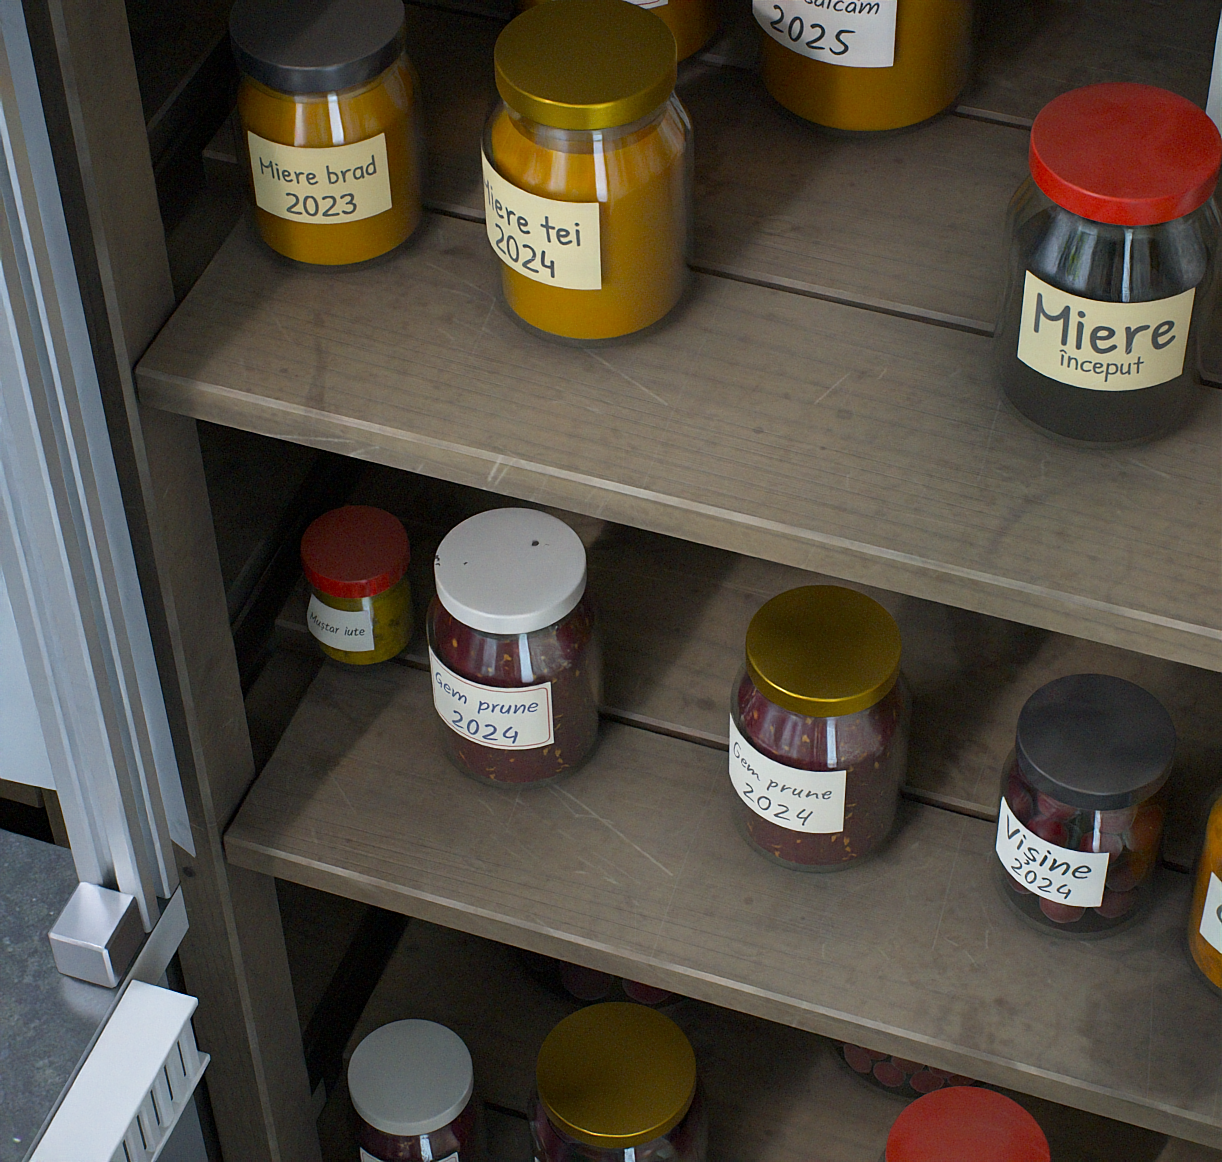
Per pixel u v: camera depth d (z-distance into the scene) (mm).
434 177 1165
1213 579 1004
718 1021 1652
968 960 1238
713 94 1199
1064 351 1015
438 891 1269
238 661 1419
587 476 1045
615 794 1305
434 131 1186
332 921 1706
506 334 1099
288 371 1087
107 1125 1147
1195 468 1042
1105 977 1231
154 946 1214
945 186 1155
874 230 1137
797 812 1236
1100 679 1216
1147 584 1003
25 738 1241
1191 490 1034
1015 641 1363
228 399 1082
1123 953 1239
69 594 1059
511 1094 1621
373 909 1724
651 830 1290
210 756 1262
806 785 1222
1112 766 1183
